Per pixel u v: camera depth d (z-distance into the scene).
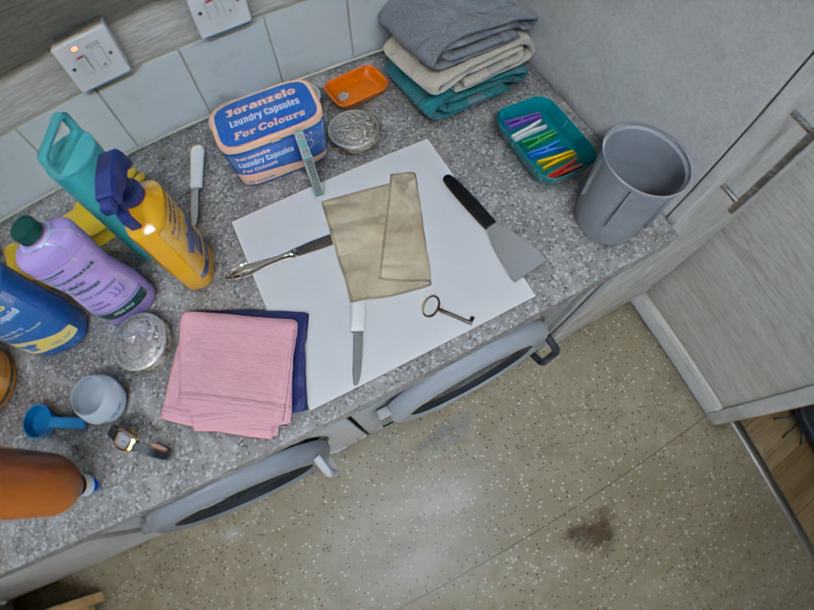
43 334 0.544
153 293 0.630
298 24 0.697
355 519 1.340
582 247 0.660
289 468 0.854
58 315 0.553
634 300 1.569
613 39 0.604
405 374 0.592
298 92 0.654
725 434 1.406
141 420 0.571
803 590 1.190
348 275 0.627
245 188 0.708
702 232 0.934
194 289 0.634
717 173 0.553
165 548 1.300
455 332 0.611
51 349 0.584
